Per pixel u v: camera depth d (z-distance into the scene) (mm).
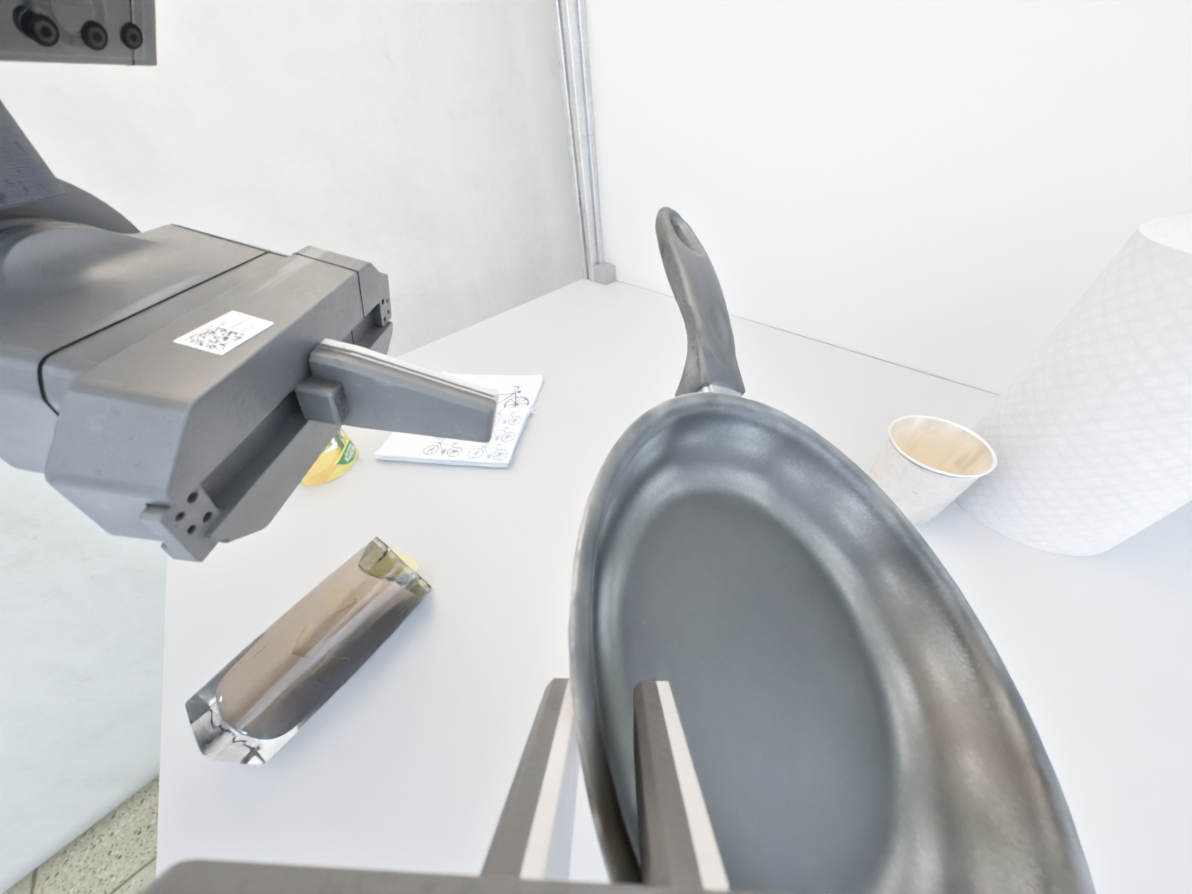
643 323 693
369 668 296
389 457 468
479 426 138
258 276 119
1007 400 310
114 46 105
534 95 785
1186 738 225
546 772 63
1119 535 287
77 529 595
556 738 72
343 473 465
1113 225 341
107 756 772
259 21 502
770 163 517
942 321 466
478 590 336
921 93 385
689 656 130
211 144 520
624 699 112
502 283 925
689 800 57
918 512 330
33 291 93
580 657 81
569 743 72
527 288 982
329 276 131
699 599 145
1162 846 196
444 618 320
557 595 326
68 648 652
